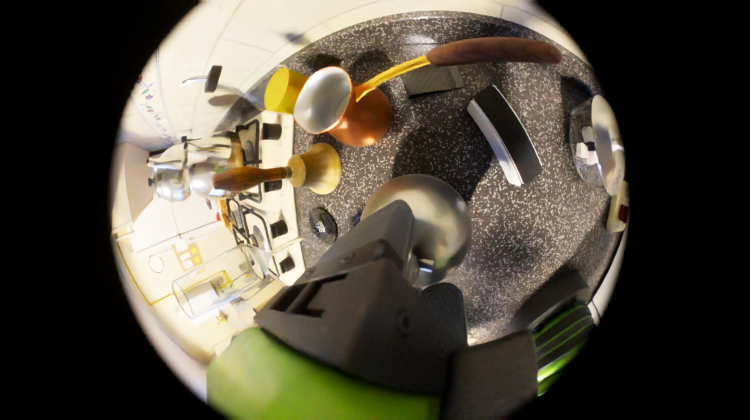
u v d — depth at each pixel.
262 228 0.386
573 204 0.074
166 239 0.422
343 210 0.233
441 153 0.154
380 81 0.095
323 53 0.151
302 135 0.238
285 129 0.246
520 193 0.119
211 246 1.329
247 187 0.126
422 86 0.133
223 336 1.143
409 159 0.172
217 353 0.774
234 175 0.110
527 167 0.088
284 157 0.262
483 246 0.151
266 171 0.146
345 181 0.219
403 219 0.057
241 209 0.428
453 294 0.081
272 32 0.090
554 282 0.090
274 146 0.272
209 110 0.253
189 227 0.630
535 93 0.076
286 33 0.101
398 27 0.097
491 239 0.145
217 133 0.225
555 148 0.081
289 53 0.149
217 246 1.418
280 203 0.301
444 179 0.159
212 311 0.995
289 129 0.241
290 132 0.241
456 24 0.069
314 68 0.192
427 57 0.064
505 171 0.118
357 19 0.096
